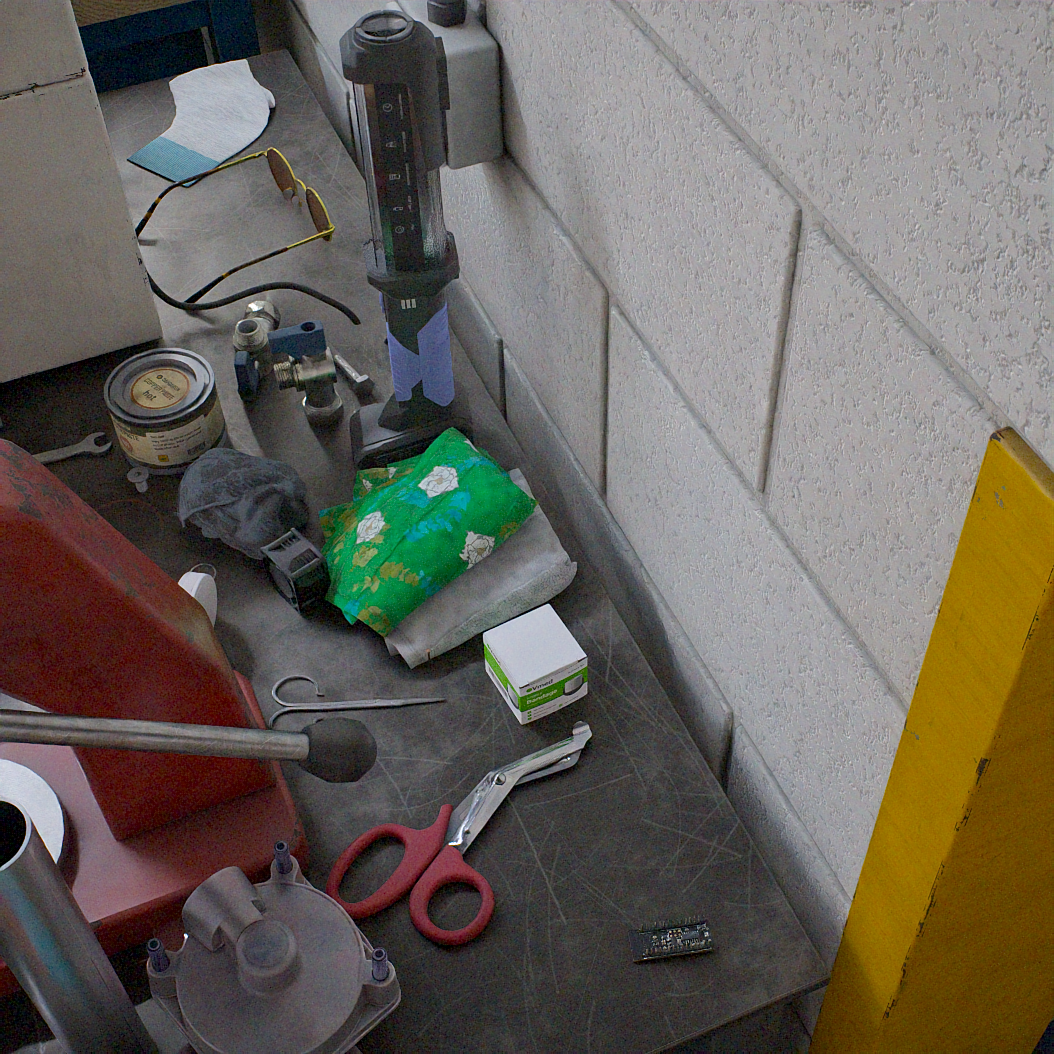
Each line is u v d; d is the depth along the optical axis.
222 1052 0.738
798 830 0.910
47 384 1.183
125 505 1.094
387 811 0.919
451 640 0.988
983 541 0.592
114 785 0.824
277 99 1.442
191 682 0.787
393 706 0.969
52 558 0.685
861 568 0.714
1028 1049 1.037
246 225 1.312
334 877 0.880
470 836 0.898
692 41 0.706
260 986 0.745
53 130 1.034
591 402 1.027
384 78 0.868
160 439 1.086
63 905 0.671
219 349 1.205
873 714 0.752
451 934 0.854
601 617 1.013
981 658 0.623
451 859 0.885
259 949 0.740
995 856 0.737
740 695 0.930
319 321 1.087
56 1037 0.754
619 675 0.981
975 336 0.560
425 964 0.852
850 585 0.731
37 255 1.098
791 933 0.858
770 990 0.836
